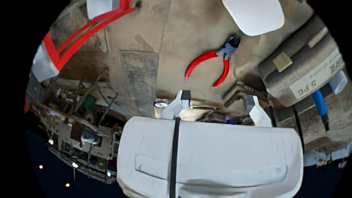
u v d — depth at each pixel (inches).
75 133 27.06
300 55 2.40
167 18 3.62
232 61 6.16
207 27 4.10
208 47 5.39
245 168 2.53
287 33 2.58
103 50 30.22
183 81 8.64
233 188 2.30
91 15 7.27
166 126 3.54
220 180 2.56
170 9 3.10
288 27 2.15
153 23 24.47
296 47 2.49
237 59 5.91
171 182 2.35
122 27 22.97
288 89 4.39
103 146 86.80
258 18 2.37
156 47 34.91
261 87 8.13
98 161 81.94
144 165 3.03
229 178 2.55
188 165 2.92
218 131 3.22
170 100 11.70
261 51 4.75
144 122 3.73
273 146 2.64
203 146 3.06
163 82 8.82
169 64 6.89
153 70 47.11
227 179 2.54
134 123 3.77
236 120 16.35
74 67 31.84
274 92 5.02
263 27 2.72
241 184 2.38
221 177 2.61
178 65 6.98
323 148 30.47
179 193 2.41
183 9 3.13
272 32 3.14
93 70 40.34
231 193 2.12
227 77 7.74
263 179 2.28
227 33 4.26
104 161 85.38
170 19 3.69
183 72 7.64
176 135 3.23
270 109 9.53
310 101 6.06
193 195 2.07
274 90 4.85
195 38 4.87
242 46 4.86
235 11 2.46
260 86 8.03
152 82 56.14
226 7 2.54
